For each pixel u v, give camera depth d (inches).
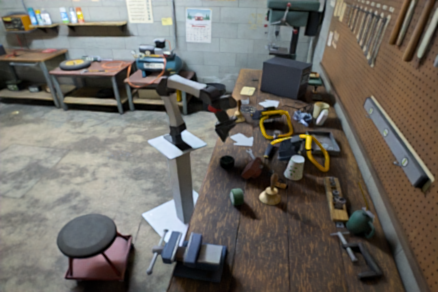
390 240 36.26
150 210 84.65
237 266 33.75
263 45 127.81
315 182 47.48
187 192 71.50
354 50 59.45
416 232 29.86
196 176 98.90
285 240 37.15
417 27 31.07
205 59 137.04
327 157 52.72
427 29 32.07
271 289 31.08
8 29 133.17
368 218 36.03
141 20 128.18
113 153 110.48
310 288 31.08
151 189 92.81
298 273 32.80
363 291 30.59
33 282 62.96
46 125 130.04
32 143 116.27
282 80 75.53
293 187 46.41
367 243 36.45
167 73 139.73
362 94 52.45
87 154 109.68
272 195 42.34
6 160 105.42
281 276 32.51
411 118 34.20
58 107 145.30
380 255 34.75
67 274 61.28
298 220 40.19
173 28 127.66
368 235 37.61
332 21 82.00
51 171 100.03
